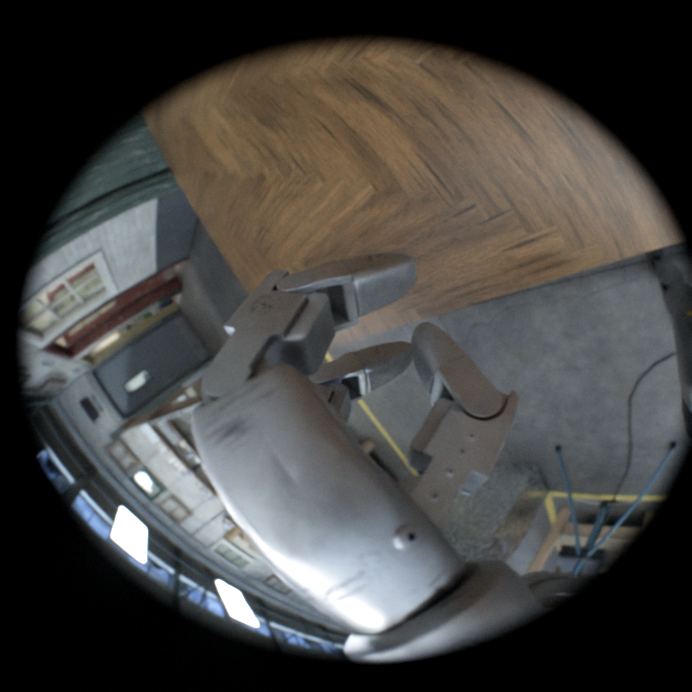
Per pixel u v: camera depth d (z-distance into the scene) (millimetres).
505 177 151
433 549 53
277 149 252
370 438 2626
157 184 1458
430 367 113
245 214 362
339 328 120
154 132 390
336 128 198
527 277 187
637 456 892
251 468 56
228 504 53
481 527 1245
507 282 201
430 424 95
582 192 123
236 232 407
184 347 5225
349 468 58
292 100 196
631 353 757
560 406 1109
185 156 370
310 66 157
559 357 997
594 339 849
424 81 129
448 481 77
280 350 93
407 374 1704
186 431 4903
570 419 1102
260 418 63
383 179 210
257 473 55
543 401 1163
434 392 118
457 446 85
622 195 105
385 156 194
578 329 879
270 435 61
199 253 2736
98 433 3828
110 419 4042
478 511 1374
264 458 57
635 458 904
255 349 81
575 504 1345
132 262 2165
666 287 372
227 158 309
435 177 183
